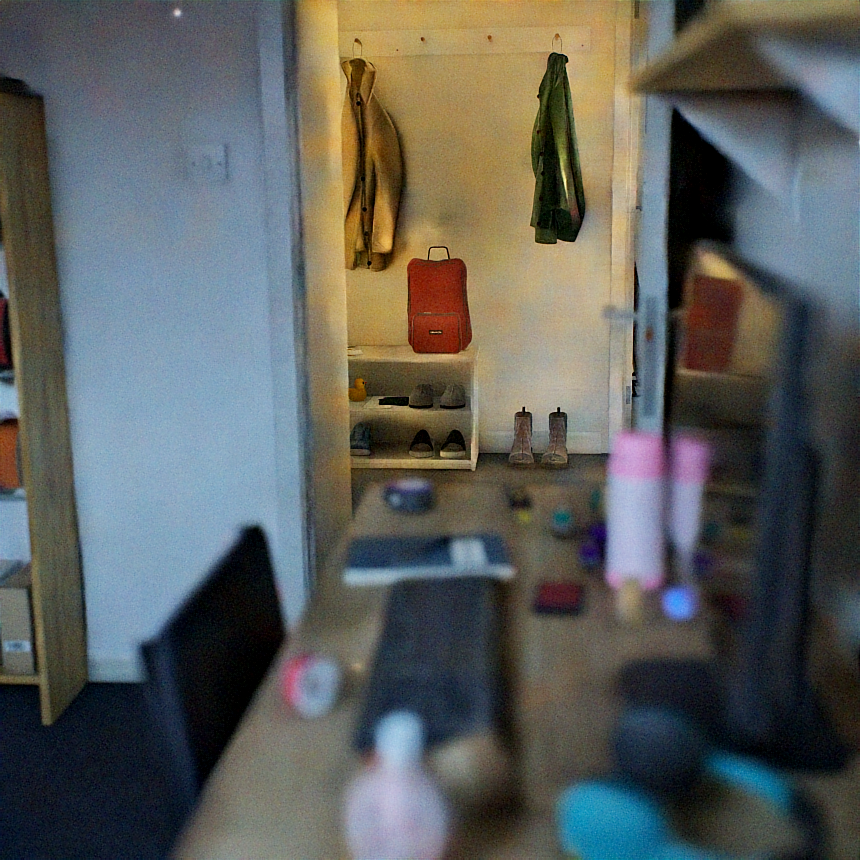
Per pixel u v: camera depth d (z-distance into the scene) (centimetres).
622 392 530.3
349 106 501.7
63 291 291.4
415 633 133.8
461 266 507.7
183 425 295.7
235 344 290.5
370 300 532.9
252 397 292.8
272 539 299.8
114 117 282.0
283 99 276.4
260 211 283.5
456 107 513.1
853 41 89.6
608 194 515.0
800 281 165.1
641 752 102.2
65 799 253.5
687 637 137.3
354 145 500.5
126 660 308.3
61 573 292.1
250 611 141.3
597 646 135.1
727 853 95.2
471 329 515.9
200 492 298.9
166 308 290.1
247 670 137.2
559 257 522.1
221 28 275.8
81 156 284.5
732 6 80.6
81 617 305.0
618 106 506.0
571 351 530.0
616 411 532.2
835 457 145.1
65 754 272.6
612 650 134.0
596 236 519.0
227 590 133.7
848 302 139.4
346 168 504.0
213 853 96.2
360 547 165.8
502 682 121.8
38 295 278.1
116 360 293.8
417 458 514.0
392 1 506.6
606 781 91.2
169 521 301.1
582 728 115.9
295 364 288.7
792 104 166.9
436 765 108.0
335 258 369.4
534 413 537.0
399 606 142.2
